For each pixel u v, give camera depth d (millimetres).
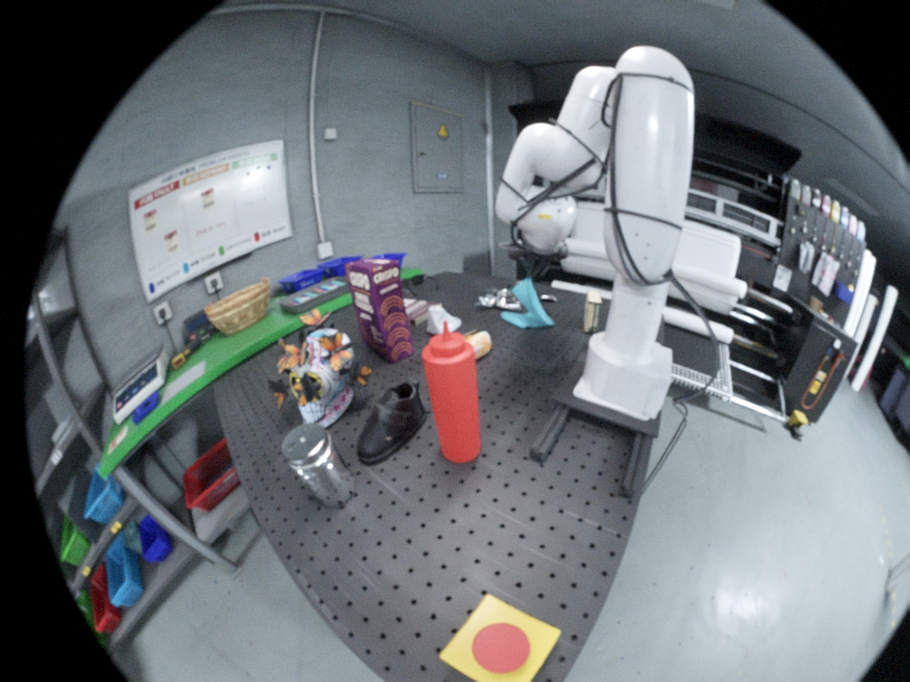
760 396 1490
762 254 1359
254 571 686
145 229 316
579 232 2228
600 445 371
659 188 163
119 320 333
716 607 571
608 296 2017
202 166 433
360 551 244
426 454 365
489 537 268
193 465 717
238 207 733
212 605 458
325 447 258
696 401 1587
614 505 291
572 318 748
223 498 732
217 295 806
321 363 375
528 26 747
